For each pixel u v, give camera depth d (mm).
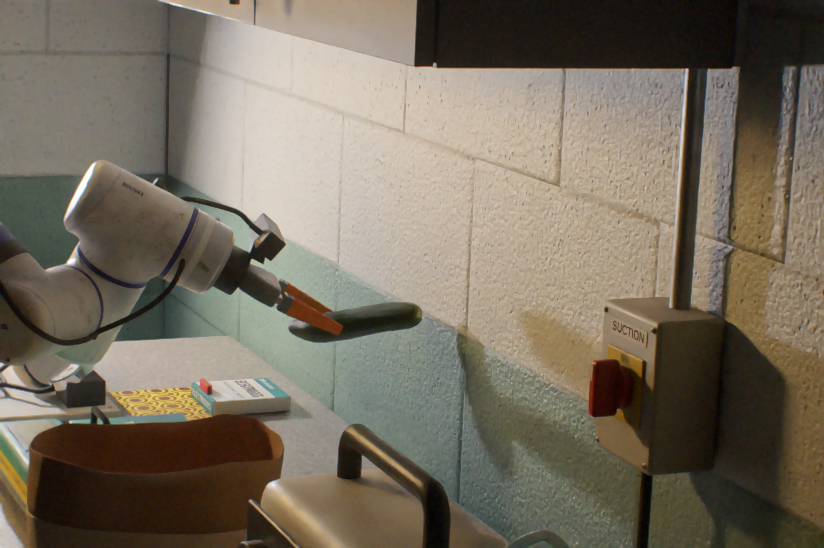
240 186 3166
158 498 1835
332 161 2774
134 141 3528
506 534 2292
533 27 1686
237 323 3211
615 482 2041
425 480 1542
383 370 2625
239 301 3201
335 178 2766
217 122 3265
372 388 2665
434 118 2435
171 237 2376
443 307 2434
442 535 1527
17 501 2252
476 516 2368
